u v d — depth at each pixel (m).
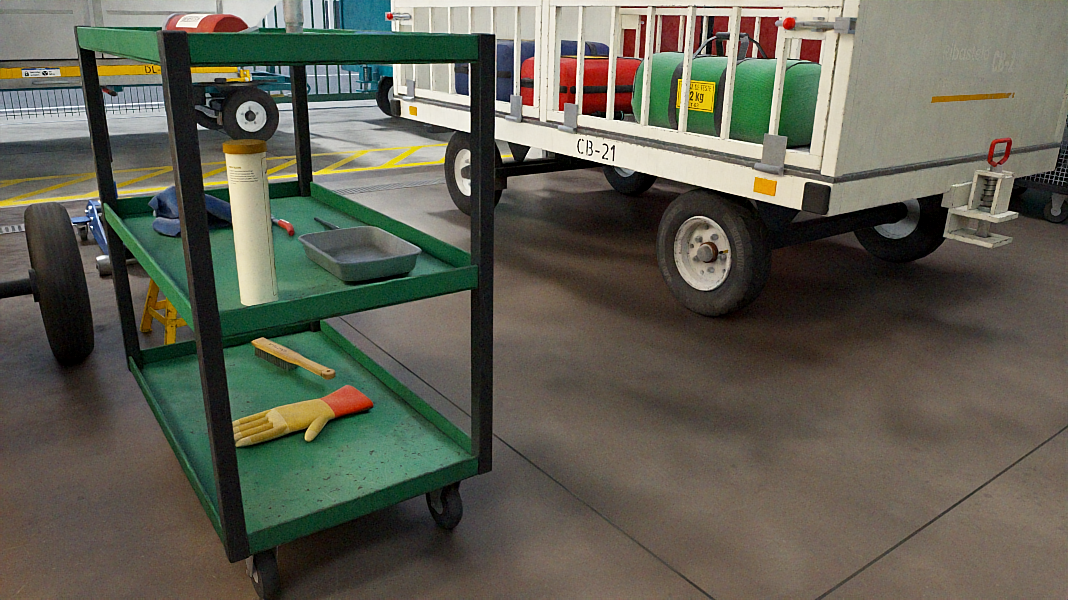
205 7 4.888
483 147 1.142
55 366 1.987
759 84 2.250
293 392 1.599
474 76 1.115
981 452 1.689
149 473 1.532
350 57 0.986
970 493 1.534
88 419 1.730
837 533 1.404
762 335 2.319
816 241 3.385
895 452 1.683
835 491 1.535
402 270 1.230
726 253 2.378
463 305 2.502
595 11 4.216
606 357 2.137
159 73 4.805
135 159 4.936
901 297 2.689
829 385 2.000
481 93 1.113
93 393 1.851
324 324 1.888
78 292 1.845
